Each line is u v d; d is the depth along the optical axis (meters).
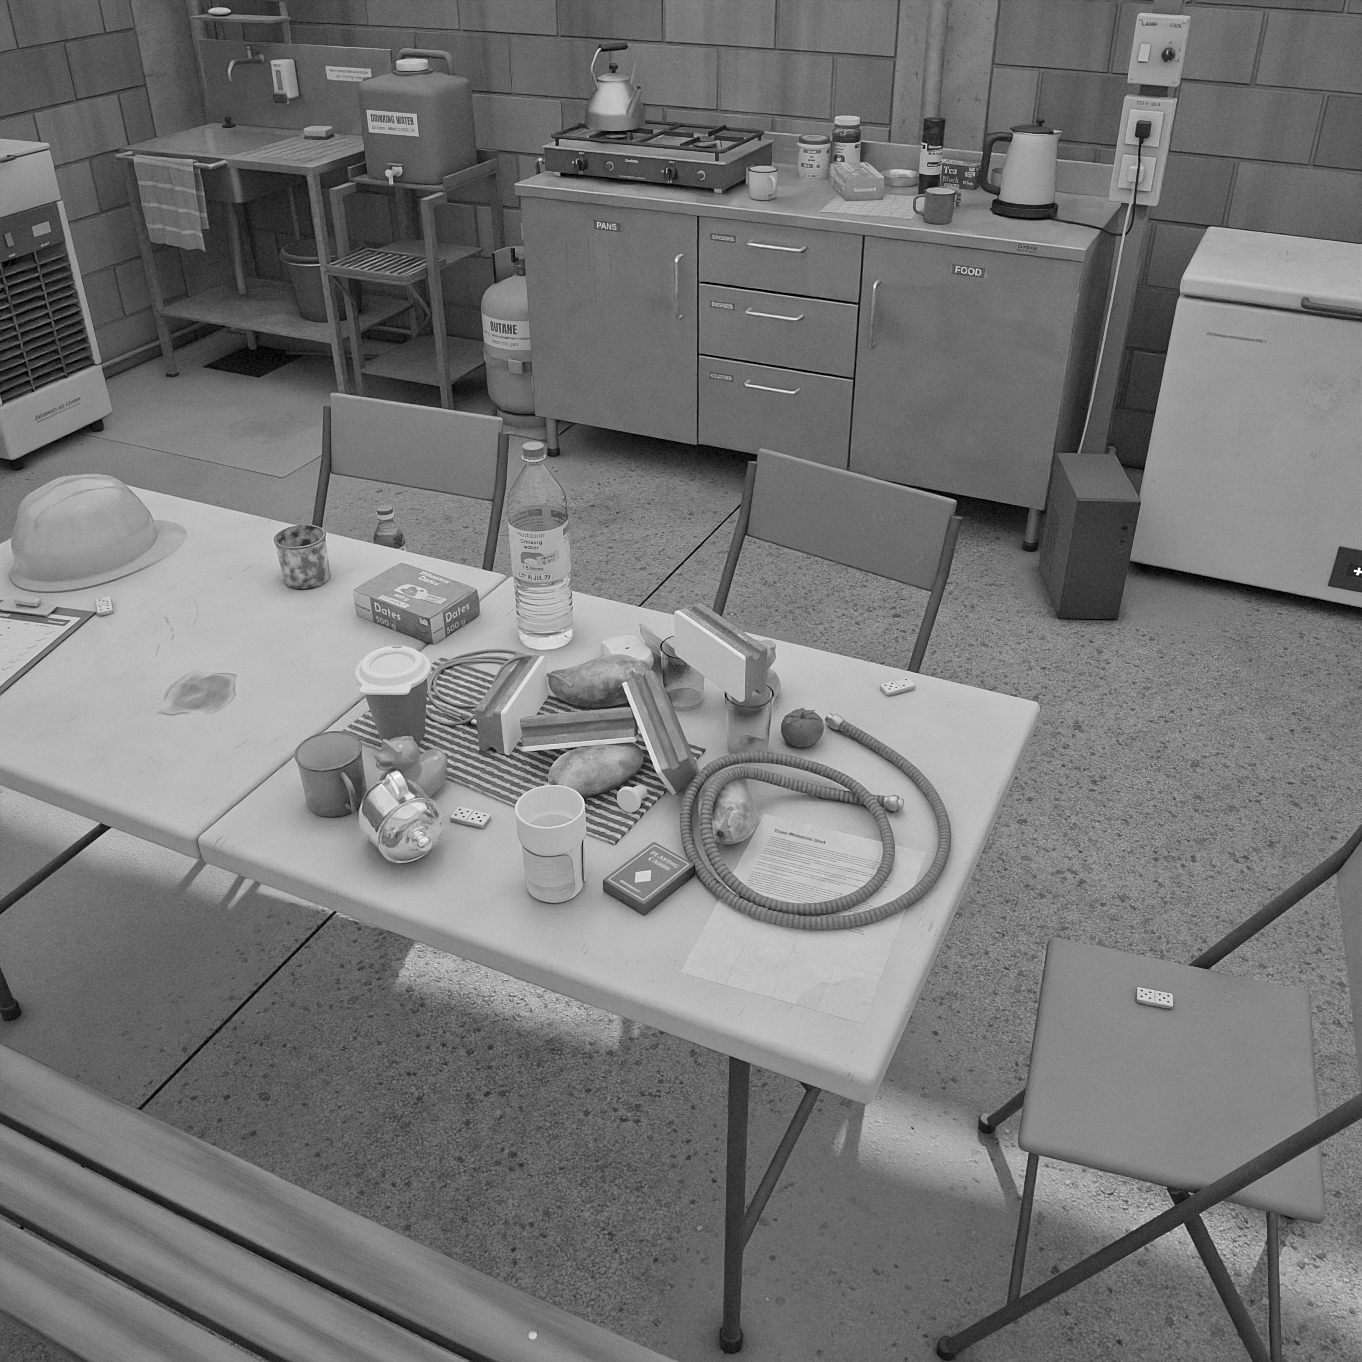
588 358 4.167
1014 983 2.450
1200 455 3.500
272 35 4.950
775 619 3.559
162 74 5.001
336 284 4.775
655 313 3.984
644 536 3.968
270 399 4.922
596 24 4.391
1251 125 3.711
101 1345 1.401
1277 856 2.742
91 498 2.188
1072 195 3.811
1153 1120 1.624
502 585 2.197
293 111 4.849
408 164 4.354
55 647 2.037
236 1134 2.171
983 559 3.840
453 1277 1.472
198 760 1.794
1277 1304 1.806
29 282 4.258
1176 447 3.517
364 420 2.695
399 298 5.321
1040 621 3.545
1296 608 3.600
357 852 1.634
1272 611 3.586
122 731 1.851
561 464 4.409
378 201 5.126
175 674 1.974
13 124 4.480
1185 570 3.679
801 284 3.736
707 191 3.847
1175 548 3.659
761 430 4.030
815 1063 1.361
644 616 2.110
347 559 2.276
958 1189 2.081
